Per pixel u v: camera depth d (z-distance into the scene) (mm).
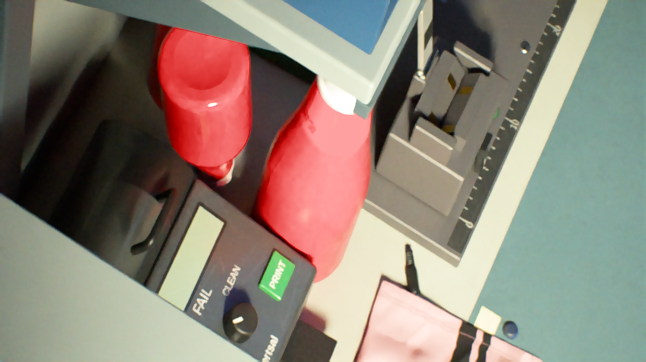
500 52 1663
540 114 1660
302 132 1413
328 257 1508
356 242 1569
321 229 1465
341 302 1543
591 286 1595
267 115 1605
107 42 1574
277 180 1454
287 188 1446
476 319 1560
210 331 1152
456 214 1583
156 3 1190
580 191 1633
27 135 1448
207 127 1396
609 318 1585
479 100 1550
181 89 1376
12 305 1134
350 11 1093
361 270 1559
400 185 1580
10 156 1325
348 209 1458
